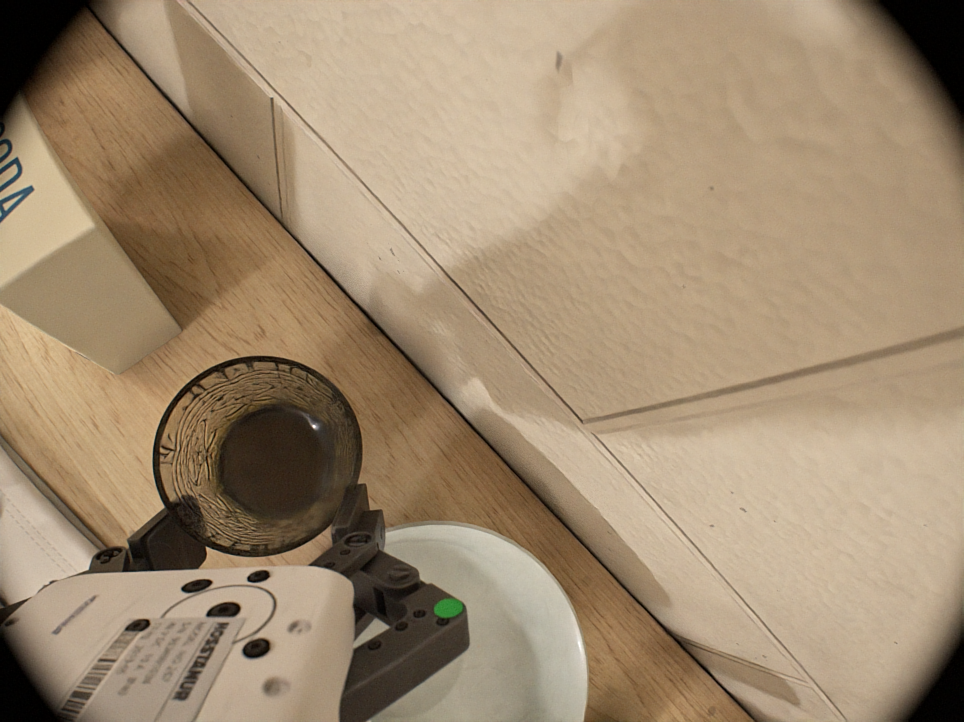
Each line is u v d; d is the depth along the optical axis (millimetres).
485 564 271
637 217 116
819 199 83
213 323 277
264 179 276
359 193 207
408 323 274
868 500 123
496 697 267
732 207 97
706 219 104
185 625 101
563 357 184
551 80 106
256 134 239
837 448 120
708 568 223
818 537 149
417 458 302
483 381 257
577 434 222
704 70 82
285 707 83
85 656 88
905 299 83
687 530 211
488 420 294
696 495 186
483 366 243
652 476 200
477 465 314
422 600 136
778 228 93
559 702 244
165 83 282
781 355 114
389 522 288
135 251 269
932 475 102
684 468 179
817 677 220
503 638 276
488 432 310
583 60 97
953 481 98
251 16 166
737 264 106
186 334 271
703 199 101
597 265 138
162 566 167
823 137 75
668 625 331
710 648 303
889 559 131
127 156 278
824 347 103
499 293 185
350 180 204
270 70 185
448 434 312
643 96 94
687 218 107
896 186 72
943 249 72
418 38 123
